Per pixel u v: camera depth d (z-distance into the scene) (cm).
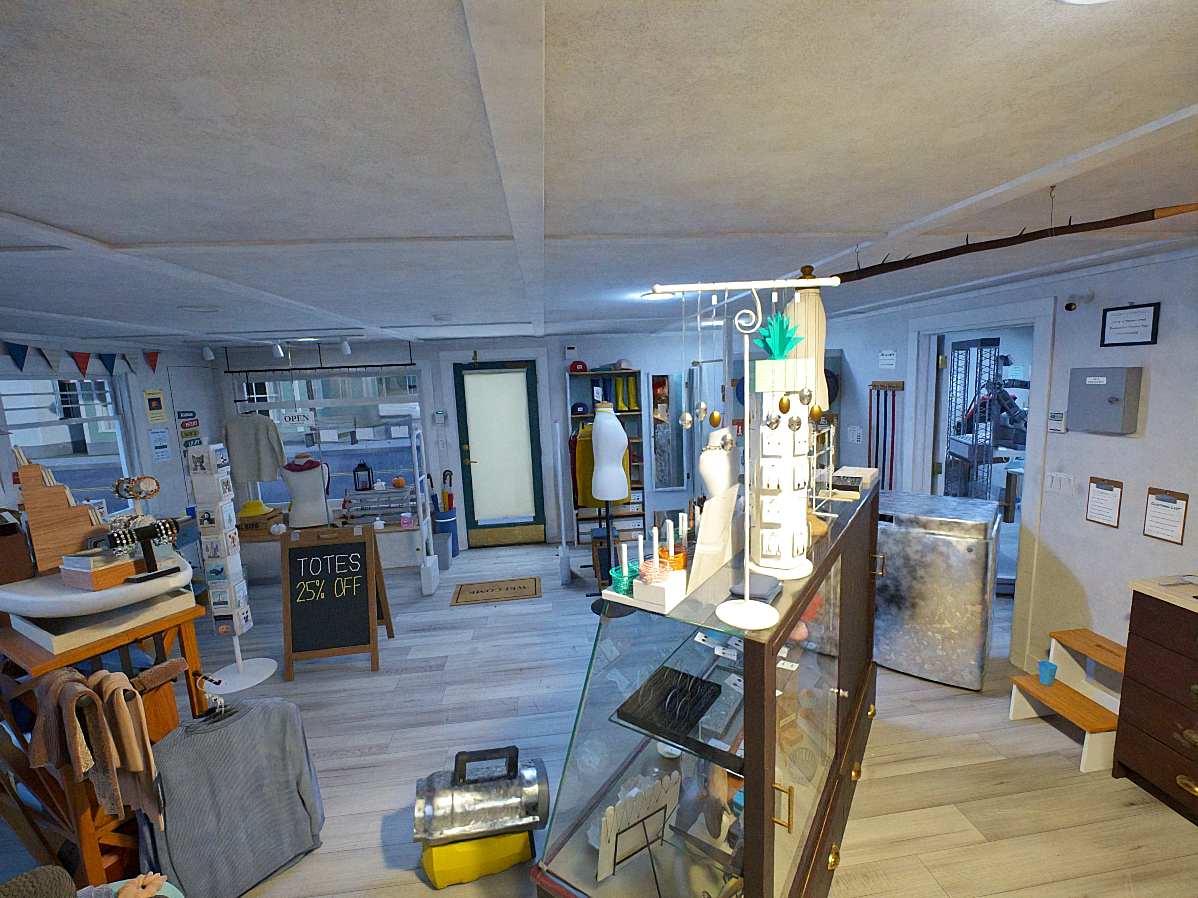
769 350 128.9
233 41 62.6
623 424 549.4
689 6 60.5
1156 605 198.1
